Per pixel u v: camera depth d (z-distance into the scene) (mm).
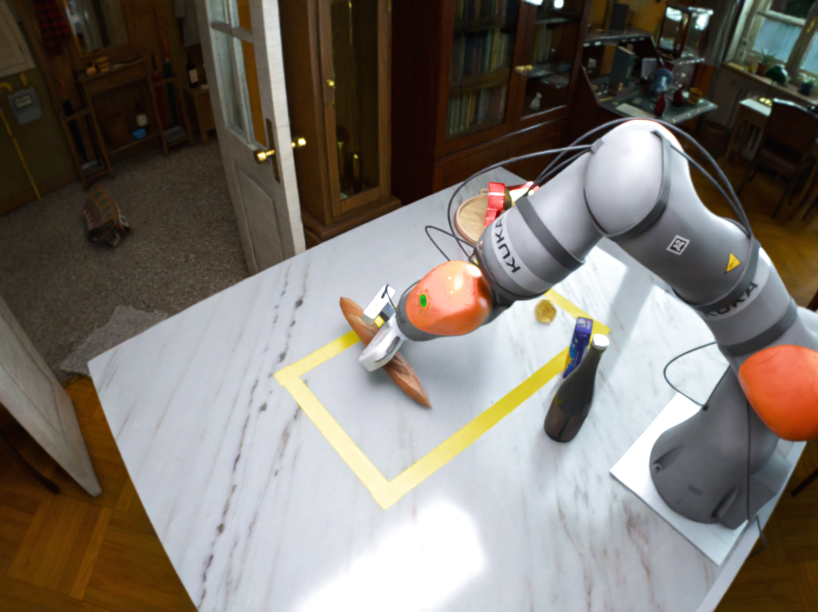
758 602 1451
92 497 1683
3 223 3033
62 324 2324
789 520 1669
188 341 1159
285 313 1235
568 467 959
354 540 847
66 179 3353
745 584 1504
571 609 761
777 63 3403
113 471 1774
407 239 1458
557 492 921
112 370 1085
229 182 2166
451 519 881
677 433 905
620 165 529
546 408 1058
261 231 1937
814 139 2787
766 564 1550
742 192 3546
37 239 2871
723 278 569
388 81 1914
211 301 1258
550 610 761
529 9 1977
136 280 2576
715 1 3279
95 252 2756
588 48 2702
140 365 1101
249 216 1981
